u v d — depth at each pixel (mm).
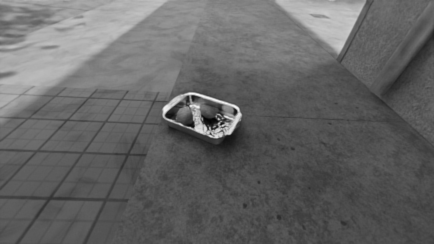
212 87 1238
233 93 1198
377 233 610
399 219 649
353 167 808
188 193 674
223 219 614
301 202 674
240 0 4030
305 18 3049
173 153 806
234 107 952
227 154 820
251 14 3028
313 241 581
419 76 1023
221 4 3535
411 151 903
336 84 1378
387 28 1233
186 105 1020
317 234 597
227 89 1231
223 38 2020
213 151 828
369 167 813
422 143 951
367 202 690
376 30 1319
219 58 1607
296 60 1679
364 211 663
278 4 3939
